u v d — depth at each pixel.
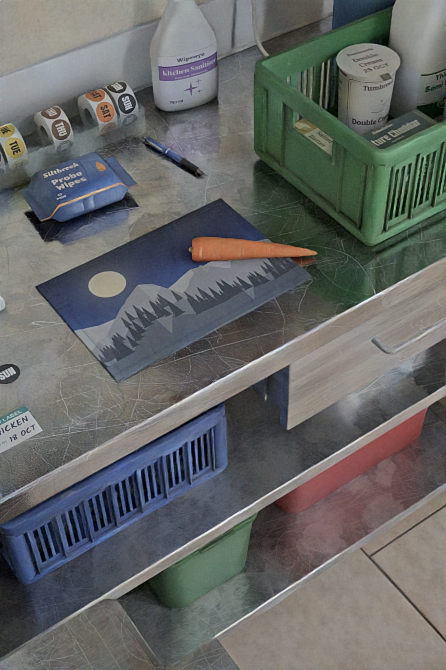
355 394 1.617
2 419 1.120
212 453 1.456
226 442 1.461
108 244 1.325
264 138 1.400
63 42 1.458
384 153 1.187
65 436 1.101
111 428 1.107
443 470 1.924
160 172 1.432
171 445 1.373
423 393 1.615
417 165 1.245
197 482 1.478
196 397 1.145
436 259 1.289
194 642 1.689
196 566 1.644
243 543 1.700
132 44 1.525
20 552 1.315
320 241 1.319
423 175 1.325
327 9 1.727
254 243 1.278
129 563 1.410
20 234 1.344
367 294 1.246
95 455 1.096
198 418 1.387
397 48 1.407
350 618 1.906
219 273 1.276
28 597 1.377
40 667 0.688
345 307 1.231
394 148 1.193
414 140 1.204
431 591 1.942
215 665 0.912
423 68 1.392
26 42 1.422
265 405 1.606
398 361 1.418
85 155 1.393
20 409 1.129
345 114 1.415
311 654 1.857
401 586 1.951
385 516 1.854
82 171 1.364
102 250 1.317
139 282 1.268
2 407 1.133
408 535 2.031
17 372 1.169
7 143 1.390
